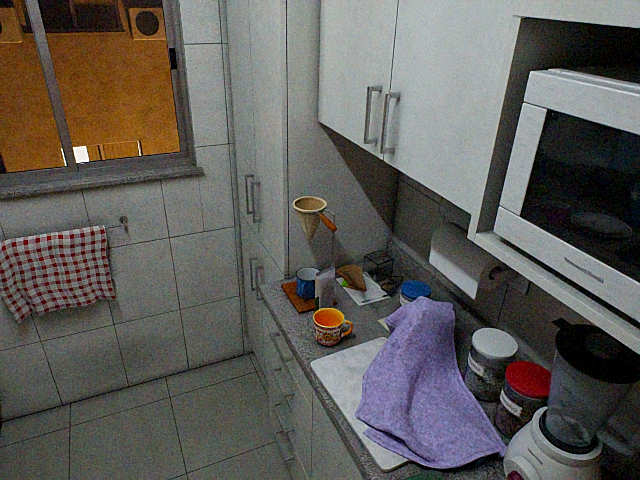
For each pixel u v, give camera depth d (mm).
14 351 2056
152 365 2394
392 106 1085
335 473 1322
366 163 1635
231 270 2331
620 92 543
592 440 948
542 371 1110
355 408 1190
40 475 1961
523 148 686
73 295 1974
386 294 1645
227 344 2535
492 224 808
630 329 585
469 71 841
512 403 1089
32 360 2110
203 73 1856
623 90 543
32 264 1848
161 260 2149
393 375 1232
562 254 657
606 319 603
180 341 2398
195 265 2233
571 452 923
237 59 1755
